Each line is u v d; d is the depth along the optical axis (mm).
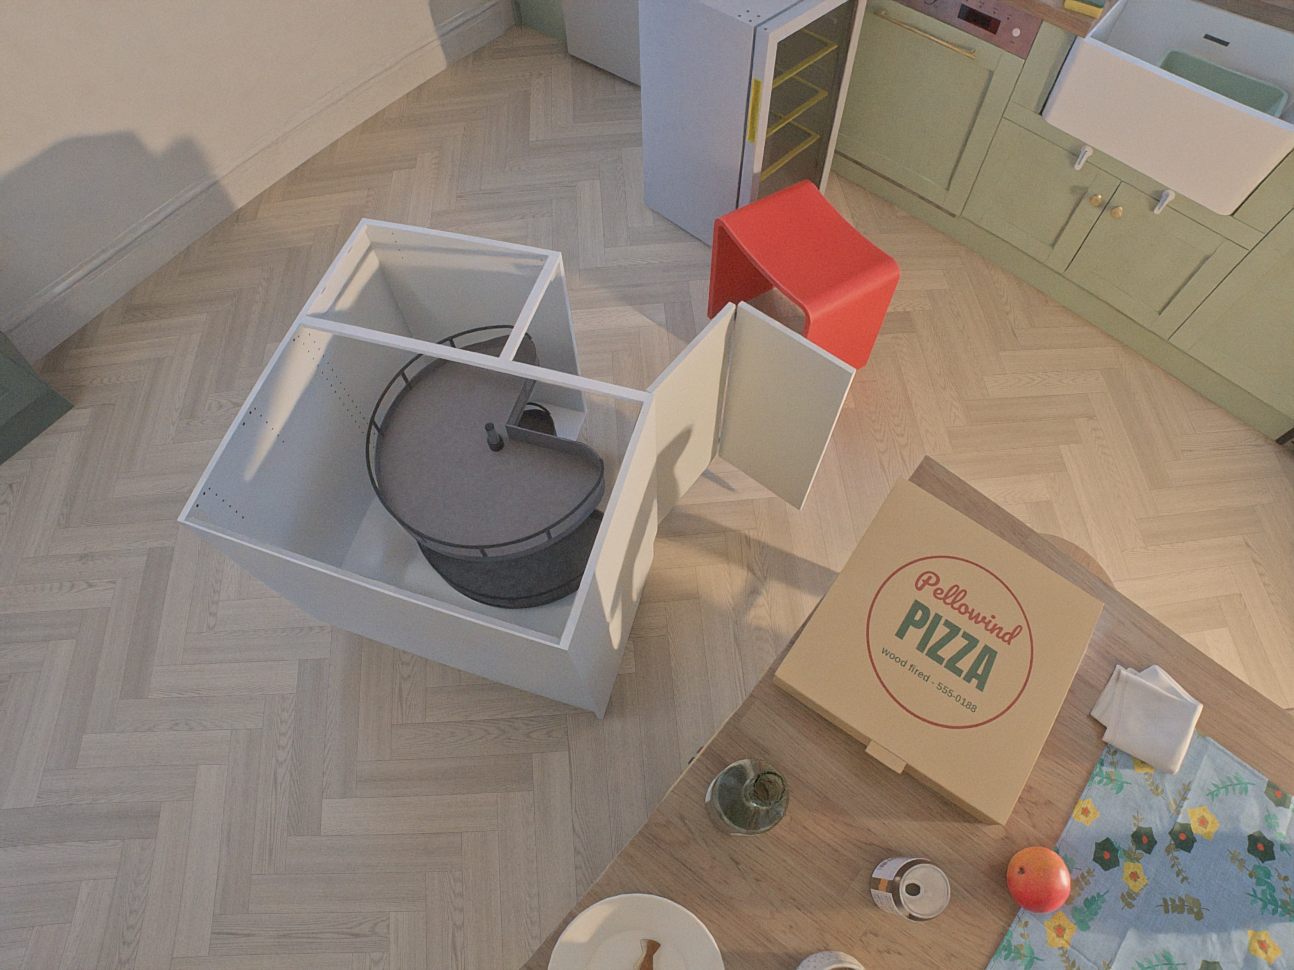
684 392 1470
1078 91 1736
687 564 1936
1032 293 2366
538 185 2599
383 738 1730
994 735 818
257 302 2373
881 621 885
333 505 1718
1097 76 1675
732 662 1817
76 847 1591
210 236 2533
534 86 2891
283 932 1518
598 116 2785
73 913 1527
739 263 2134
